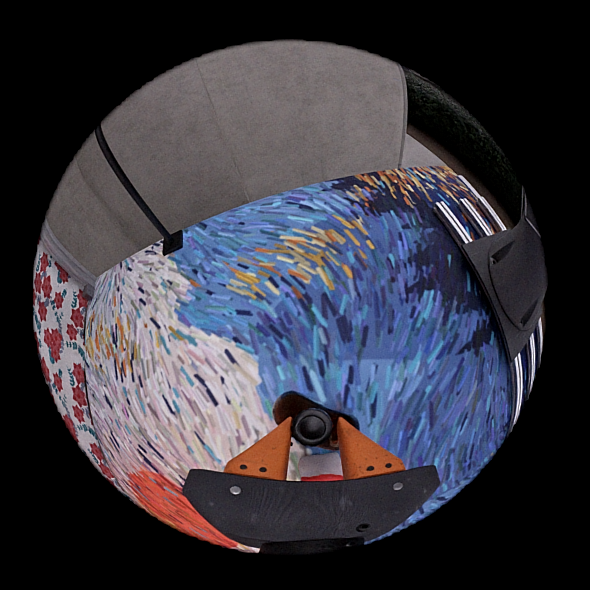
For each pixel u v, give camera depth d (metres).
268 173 1.621
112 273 0.570
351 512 0.066
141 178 0.896
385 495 0.073
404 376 0.349
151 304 0.490
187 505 0.277
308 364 0.386
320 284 0.445
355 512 0.065
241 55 0.626
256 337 0.420
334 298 0.429
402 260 0.440
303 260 0.473
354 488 0.084
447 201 0.494
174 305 0.478
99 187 0.777
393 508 0.060
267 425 0.351
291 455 0.323
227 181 1.145
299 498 0.080
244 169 1.522
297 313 0.428
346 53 0.662
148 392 0.400
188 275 0.505
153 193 1.012
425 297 0.400
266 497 0.080
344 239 0.481
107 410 0.388
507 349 0.305
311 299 0.435
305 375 0.379
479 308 0.367
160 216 1.162
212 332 0.437
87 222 0.736
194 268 0.511
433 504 0.196
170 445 0.347
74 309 0.478
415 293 0.407
